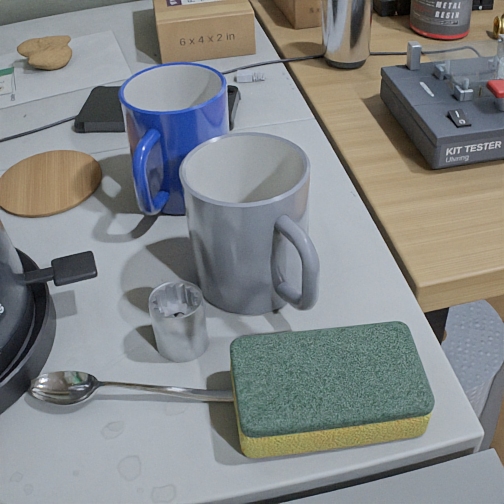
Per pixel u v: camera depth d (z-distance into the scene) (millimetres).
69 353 468
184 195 447
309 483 394
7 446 412
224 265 458
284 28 832
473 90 635
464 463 391
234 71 750
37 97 732
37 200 589
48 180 610
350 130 656
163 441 414
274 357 417
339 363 413
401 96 629
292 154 470
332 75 738
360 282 507
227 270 461
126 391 443
